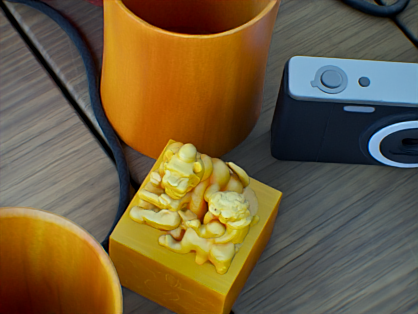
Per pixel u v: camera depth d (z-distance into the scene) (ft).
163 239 1.677
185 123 1.818
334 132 1.849
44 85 1.968
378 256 1.861
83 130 1.932
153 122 1.831
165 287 1.732
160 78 1.725
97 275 1.508
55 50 2.002
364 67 1.798
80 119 1.943
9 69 1.978
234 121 1.862
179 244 1.672
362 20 2.077
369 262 1.855
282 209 1.889
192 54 1.656
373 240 1.874
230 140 1.903
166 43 1.641
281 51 2.033
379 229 1.884
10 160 1.896
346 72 1.791
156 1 1.936
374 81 1.787
